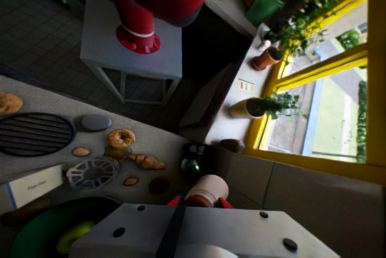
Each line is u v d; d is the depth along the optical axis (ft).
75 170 1.111
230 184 1.213
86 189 1.126
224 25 4.002
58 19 3.622
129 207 0.303
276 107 1.197
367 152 0.778
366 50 1.128
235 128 1.744
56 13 3.620
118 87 4.048
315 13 1.685
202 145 1.751
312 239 0.212
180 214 0.265
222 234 0.219
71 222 1.142
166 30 2.127
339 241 0.531
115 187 1.329
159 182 1.480
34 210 0.925
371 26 1.192
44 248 0.967
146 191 1.445
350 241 0.509
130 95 4.173
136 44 1.799
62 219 1.095
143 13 1.382
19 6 3.314
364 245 0.480
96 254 0.185
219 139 1.609
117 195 1.327
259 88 2.066
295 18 1.854
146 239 0.203
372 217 0.499
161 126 4.465
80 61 3.714
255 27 2.710
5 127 1.064
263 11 2.381
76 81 3.616
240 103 1.468
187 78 5.147
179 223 0.229
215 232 0.223
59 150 1.146
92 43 1.652
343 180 0.618
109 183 1.312
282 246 0.195
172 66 2.090
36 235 0.953
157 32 2.054
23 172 1.051
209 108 2.569
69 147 1.217
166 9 1.005
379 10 1.213
